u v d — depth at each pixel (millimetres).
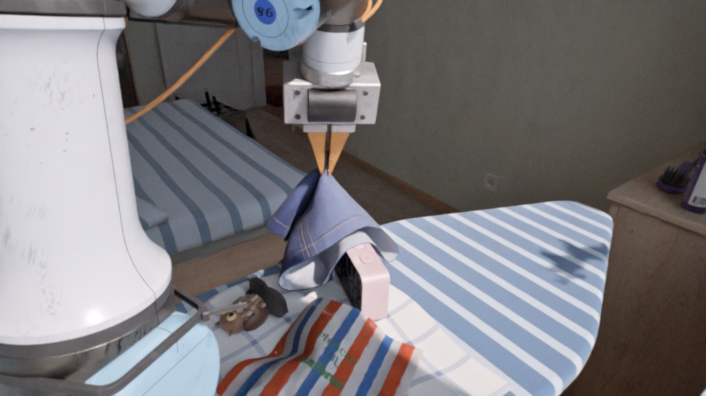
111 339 201
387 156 2878
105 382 200
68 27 159
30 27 151
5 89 159
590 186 1857
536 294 586
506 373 469
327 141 3413
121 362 205
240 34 3987
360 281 503
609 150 1757
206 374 257
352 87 469
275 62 6467
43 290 188
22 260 184
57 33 158
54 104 168
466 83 2226
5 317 186
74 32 162
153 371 213
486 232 722
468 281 607
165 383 223
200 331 244
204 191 1571
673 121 1558
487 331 523
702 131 1499
